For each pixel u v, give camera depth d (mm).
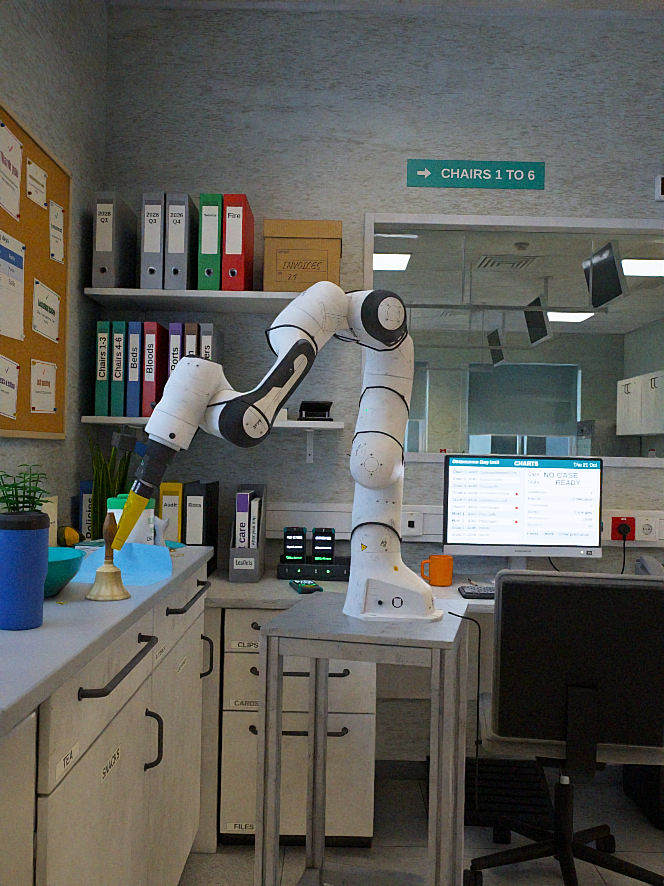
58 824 1119
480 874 2215
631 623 1976
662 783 2602
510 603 2014
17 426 2192
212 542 2828
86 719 1236
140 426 2939
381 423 1762
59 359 2510
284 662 2388
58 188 2467
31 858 1045
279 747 1673
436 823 1575
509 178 2973
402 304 1712
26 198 2219
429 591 1789
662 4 2917
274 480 2976
